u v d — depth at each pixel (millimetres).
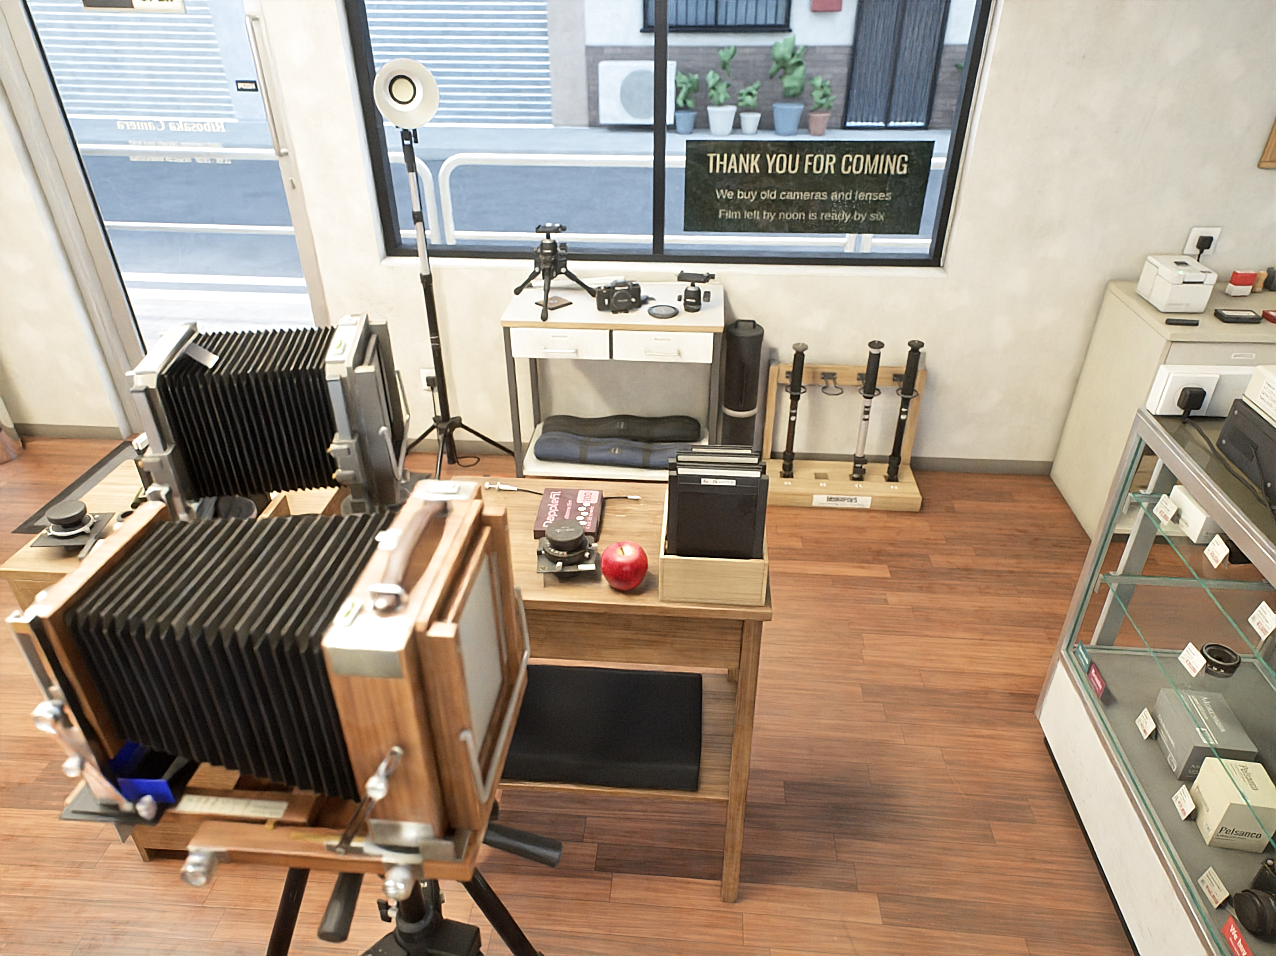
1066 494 3103
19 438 3436
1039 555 2832
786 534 2939
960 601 2635
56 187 3062
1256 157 2640
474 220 6791
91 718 763
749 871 1873
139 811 788
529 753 1731
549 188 7679
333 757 743
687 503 1317
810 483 3104
